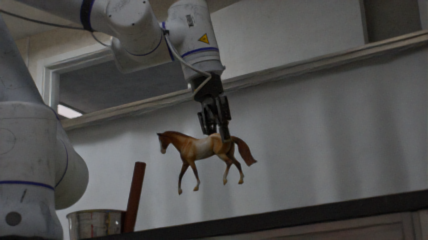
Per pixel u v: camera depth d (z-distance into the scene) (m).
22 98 1.569
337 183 2.324
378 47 2.343
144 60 1.592
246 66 2.933
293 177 2.423
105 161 2.861
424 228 0.883
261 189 2.464
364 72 2.389
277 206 2.416
